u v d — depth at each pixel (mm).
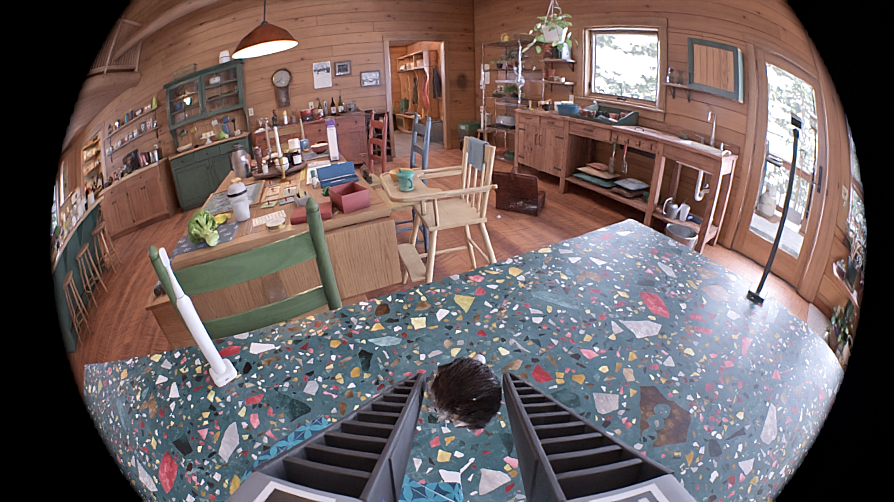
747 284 633
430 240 1586
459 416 135
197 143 3742
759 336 464
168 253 2551
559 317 602
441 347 544
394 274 1377
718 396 375
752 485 177
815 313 1297
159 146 3357
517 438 107
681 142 2208
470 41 5230
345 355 523
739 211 2204
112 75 1434
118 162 2878
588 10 3020
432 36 4870
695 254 789
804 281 1531
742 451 257
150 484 154
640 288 668
